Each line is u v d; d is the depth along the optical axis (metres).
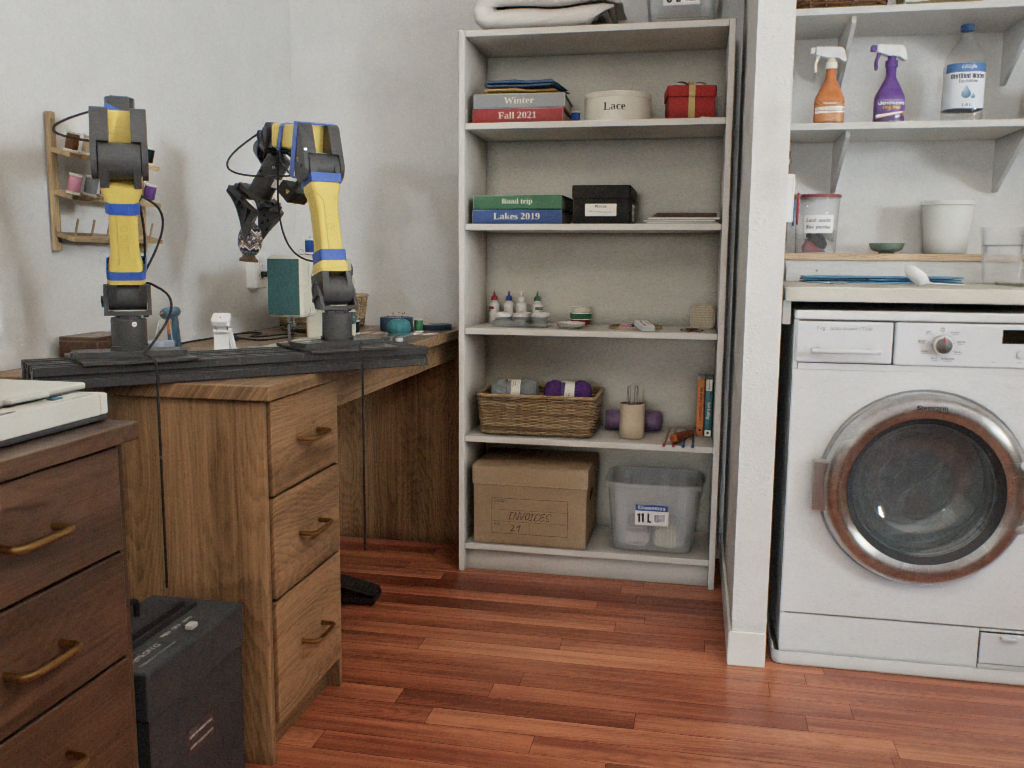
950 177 2.690
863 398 2.107
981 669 2.107
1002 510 2.043
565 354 2.985
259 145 2.129
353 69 3.012
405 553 3.007
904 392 2.091
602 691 2.059
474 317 2.860
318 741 1.838
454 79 2.948
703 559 2.693
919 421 2.060
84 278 2.060
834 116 2.551
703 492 2.953
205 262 2.565
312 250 2.456
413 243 3.050
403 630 2.387
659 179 2.850
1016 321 2.018
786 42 1.992
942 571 2.078
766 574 2.157
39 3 1.890
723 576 2.584
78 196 1.937
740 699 2.026
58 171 1.964
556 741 1.844
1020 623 2.103
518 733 1.874
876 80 2.695
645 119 2.556
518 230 2.724
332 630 1.997
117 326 1.657
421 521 3.119
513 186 2.946
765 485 2.130
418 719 1.928
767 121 2.022
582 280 2.941
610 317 2.939
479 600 2.600
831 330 2.098
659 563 2.745
